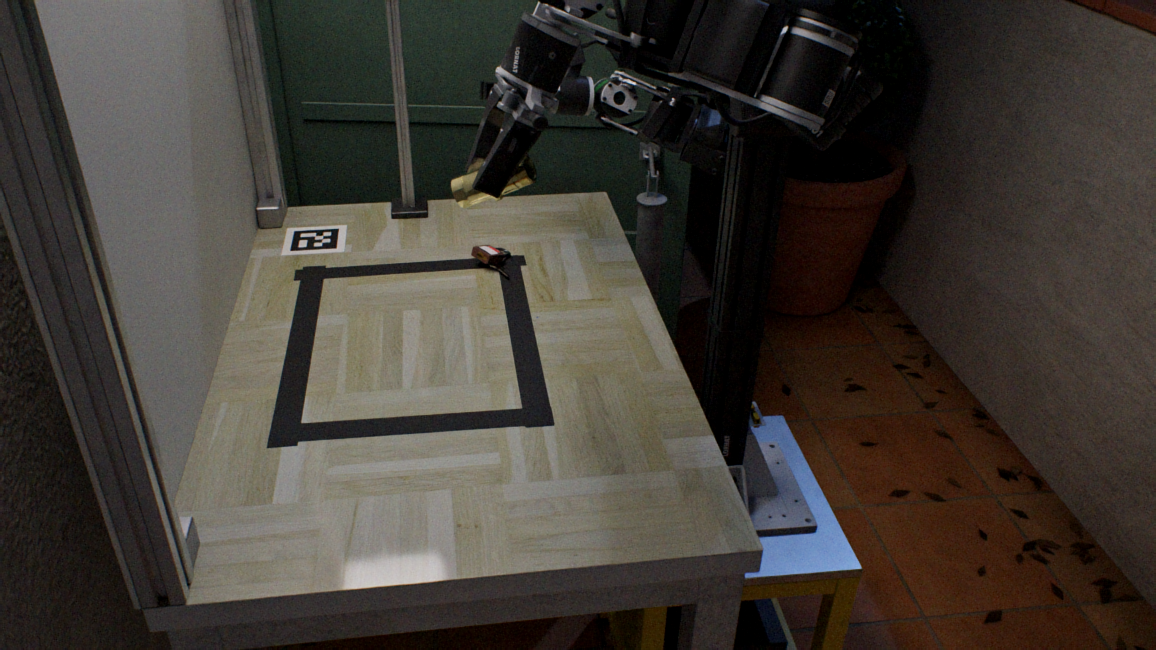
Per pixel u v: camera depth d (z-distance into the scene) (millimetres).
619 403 1118
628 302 1320
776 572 1328
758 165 1147
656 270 1738
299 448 1042
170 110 1048
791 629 1831
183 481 994
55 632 873
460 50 1747
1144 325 1858
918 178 2722
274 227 1513
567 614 943
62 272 675
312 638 912
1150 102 1809
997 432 2355
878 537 2046
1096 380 2008
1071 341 2085
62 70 746
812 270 2705
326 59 1771
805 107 747
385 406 1109
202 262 1145
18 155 623
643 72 784
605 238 1491
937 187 2616
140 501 782
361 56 1764
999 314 2359
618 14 758
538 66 807
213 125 1249
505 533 932
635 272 1395
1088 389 2035
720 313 1268
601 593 933
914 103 2726
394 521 945
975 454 2287
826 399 2475
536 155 1850
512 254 1442
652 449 1045
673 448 1047
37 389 863
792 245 2665
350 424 1079
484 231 1509
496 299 1324
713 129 1335
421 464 1020
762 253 1225
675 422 1087
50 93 623
